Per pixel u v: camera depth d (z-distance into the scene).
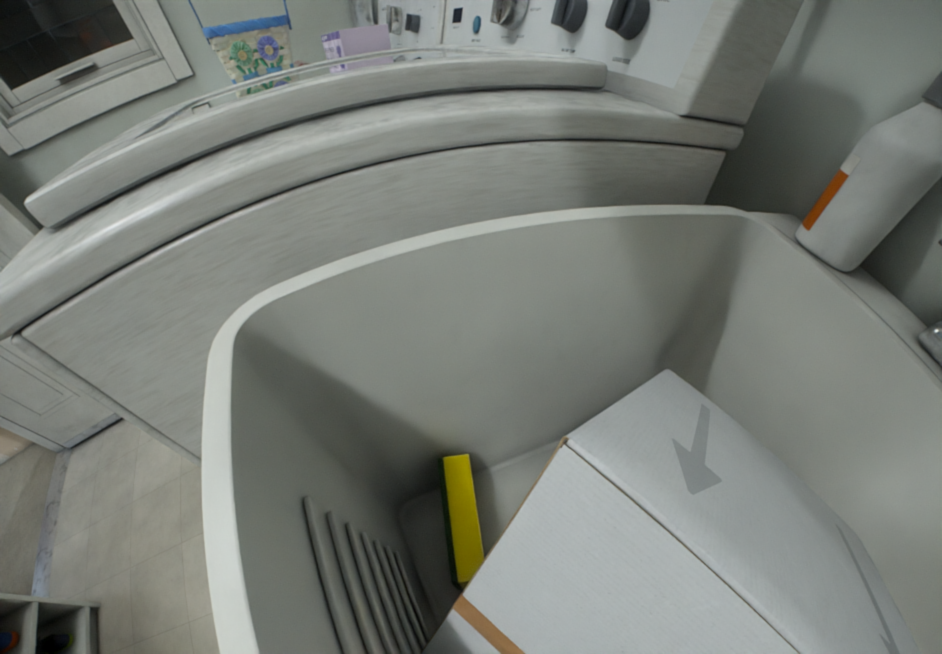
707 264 0.280
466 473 0.389
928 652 0.185
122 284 0.141
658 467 0.118
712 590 0.095
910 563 0.195
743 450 0.202
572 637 0.145
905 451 0.184
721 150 0.215
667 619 0.109
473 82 0.178
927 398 0.158
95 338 0.155
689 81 0.161
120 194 0.145
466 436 0.396
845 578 0.133
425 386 0.296
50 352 0.141
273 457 0.166
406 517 0.466
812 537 0.150
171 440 0.269
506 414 0.391
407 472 0.409
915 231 0.163
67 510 1.009
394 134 0.149
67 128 0.491
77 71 0.427
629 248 0.236
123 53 0.455
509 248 0.205
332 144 0.141
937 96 0.094
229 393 0.138
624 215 0.206
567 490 0.116
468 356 0.285
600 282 0.262
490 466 0.489
